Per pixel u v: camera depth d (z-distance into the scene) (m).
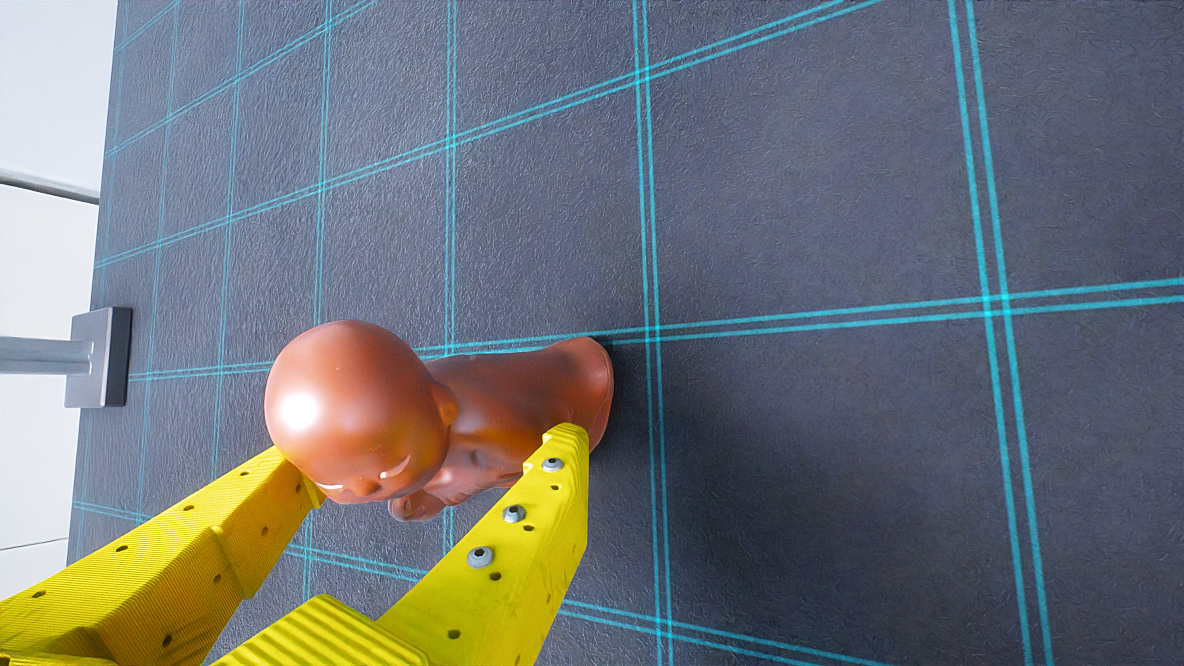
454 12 0.215
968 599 0.115
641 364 0.159
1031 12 0.120
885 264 0.129
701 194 0.155
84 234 1.361
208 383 0.286
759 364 0.142
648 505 0.154
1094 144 0.112
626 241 0.166
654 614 0.150
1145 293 0.106
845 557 0.128
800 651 0.131
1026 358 0.114
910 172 0.129
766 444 0.139
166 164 0.337
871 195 0.132
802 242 0.140
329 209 0.246
